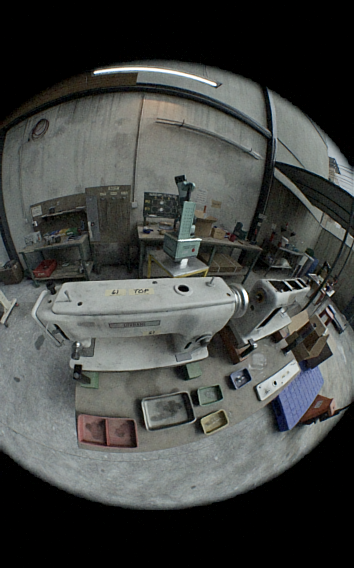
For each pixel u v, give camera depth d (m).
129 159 1.272
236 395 0.372
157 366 0.366
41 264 1.744
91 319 0.230
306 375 0.654
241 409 0.316
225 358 0.519
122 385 0.411
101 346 0.397
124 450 0.198
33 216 1.357
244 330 0.452
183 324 0.283
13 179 0.824
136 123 0.876
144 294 0.259
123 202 1.452
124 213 1.550
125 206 1.491
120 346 0.407
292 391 0.586
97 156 1.142
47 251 1.880
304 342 0.854
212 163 1.392
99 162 1.213
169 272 1.058
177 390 0.411
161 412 0.337
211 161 1.368
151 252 1.293
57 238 1.351
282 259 2.616
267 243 2.548
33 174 0.963
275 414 0.529
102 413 0.307
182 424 0.282
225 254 2.463
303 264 2.524
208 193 1.741
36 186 1.119
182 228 0.914
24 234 1.530
